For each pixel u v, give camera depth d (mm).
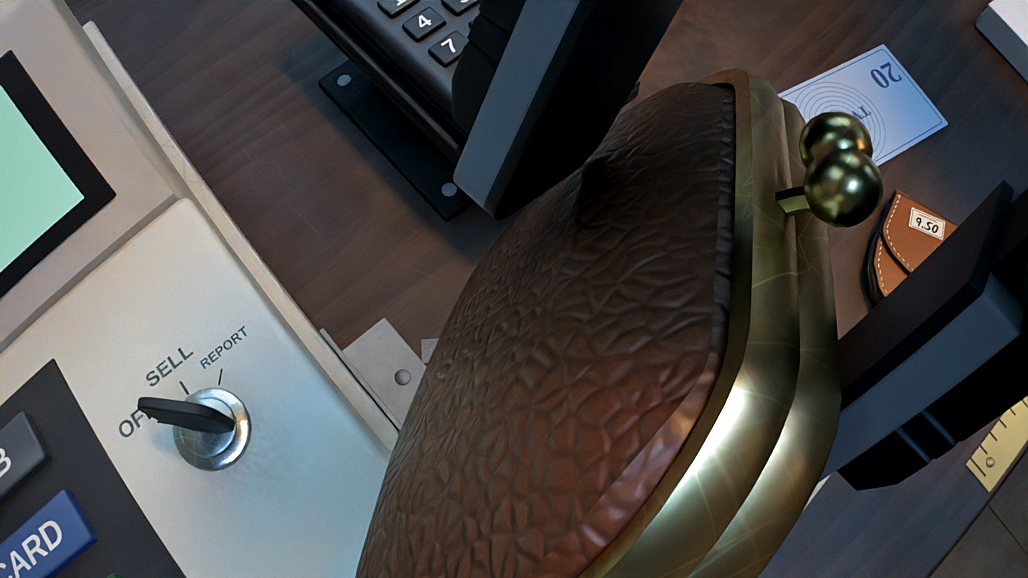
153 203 248
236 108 452
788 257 73
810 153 80
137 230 250
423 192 419
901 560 344
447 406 95
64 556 205
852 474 81
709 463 59
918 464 74
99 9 493
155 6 489
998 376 63
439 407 97
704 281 73
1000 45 446
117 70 340
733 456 59
